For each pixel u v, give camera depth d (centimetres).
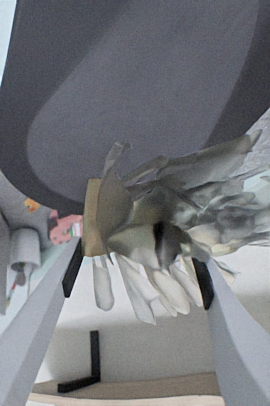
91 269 63.0
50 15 11.0
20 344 5.6
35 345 5.9
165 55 12.3
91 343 55.2
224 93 14.4
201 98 14.4
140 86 13.4
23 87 13.5
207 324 38.2
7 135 18.7
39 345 6.2
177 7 11.2
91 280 62.2
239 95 14.8
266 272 32.4
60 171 24.6
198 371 36.9
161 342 45.3
